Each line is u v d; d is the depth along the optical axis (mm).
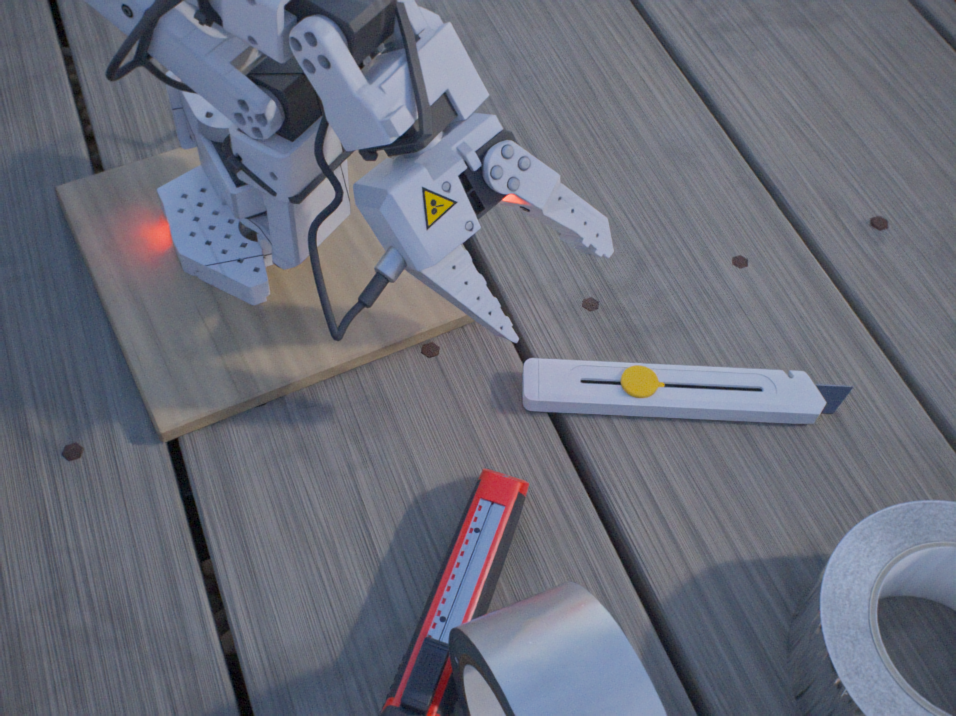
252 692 485
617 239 641
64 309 599
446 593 487
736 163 680
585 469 561
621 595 517
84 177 654
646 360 593
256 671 490
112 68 445
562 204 504
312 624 504
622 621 510
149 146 670
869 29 759
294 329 582
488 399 576
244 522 531
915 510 490
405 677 464
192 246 592
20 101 689
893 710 439
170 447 597
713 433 569
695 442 565
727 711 487
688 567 526
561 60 728
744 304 617
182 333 578
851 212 661
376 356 583
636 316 610
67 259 619
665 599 516
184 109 588
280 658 494
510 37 739
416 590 515
